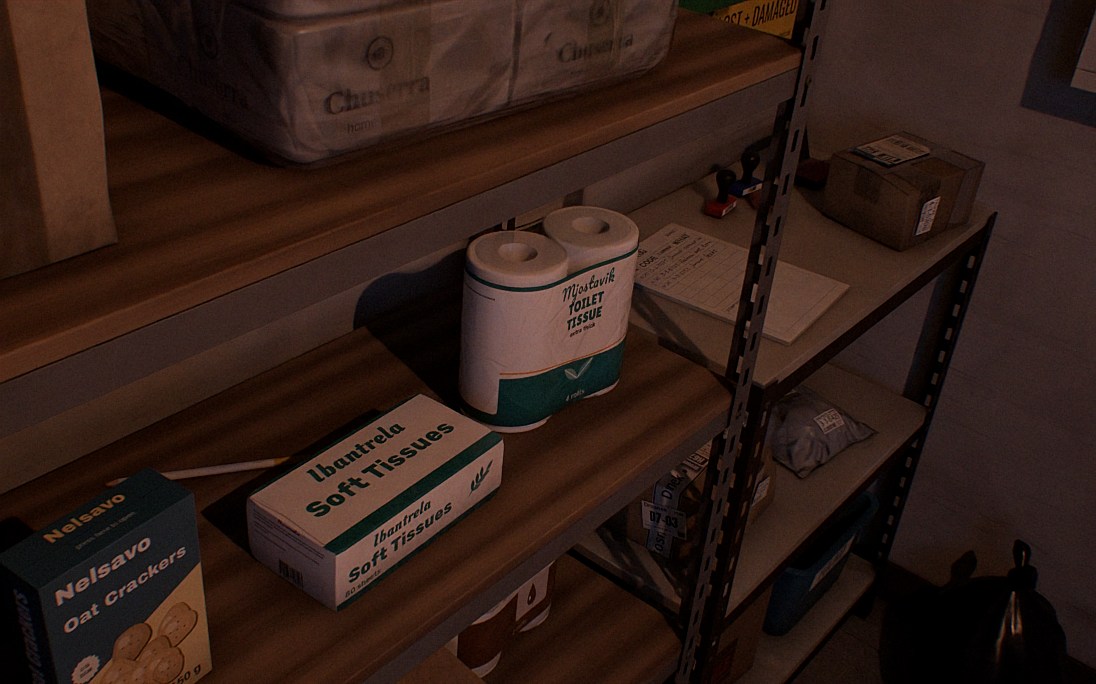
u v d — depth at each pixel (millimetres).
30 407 594
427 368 1346
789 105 1196
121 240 682
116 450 1170
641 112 944
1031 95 1883
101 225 661
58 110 609
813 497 1895
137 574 818
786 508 1865
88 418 1175
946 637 2068
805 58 1129
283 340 1352
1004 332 2064
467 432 1124
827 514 1875
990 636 2005
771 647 2151
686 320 1530
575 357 1252
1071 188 1896
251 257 677
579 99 958
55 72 599
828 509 1872
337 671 945
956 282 2031
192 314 654
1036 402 2073
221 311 670
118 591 808
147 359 642
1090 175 1868
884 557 2326
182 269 658
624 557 1734
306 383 1300
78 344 602
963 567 2304
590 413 1292
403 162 816
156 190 745
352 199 756
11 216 614
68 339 596
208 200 738
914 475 2300
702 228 1782
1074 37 1808
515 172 840
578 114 927
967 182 1809
